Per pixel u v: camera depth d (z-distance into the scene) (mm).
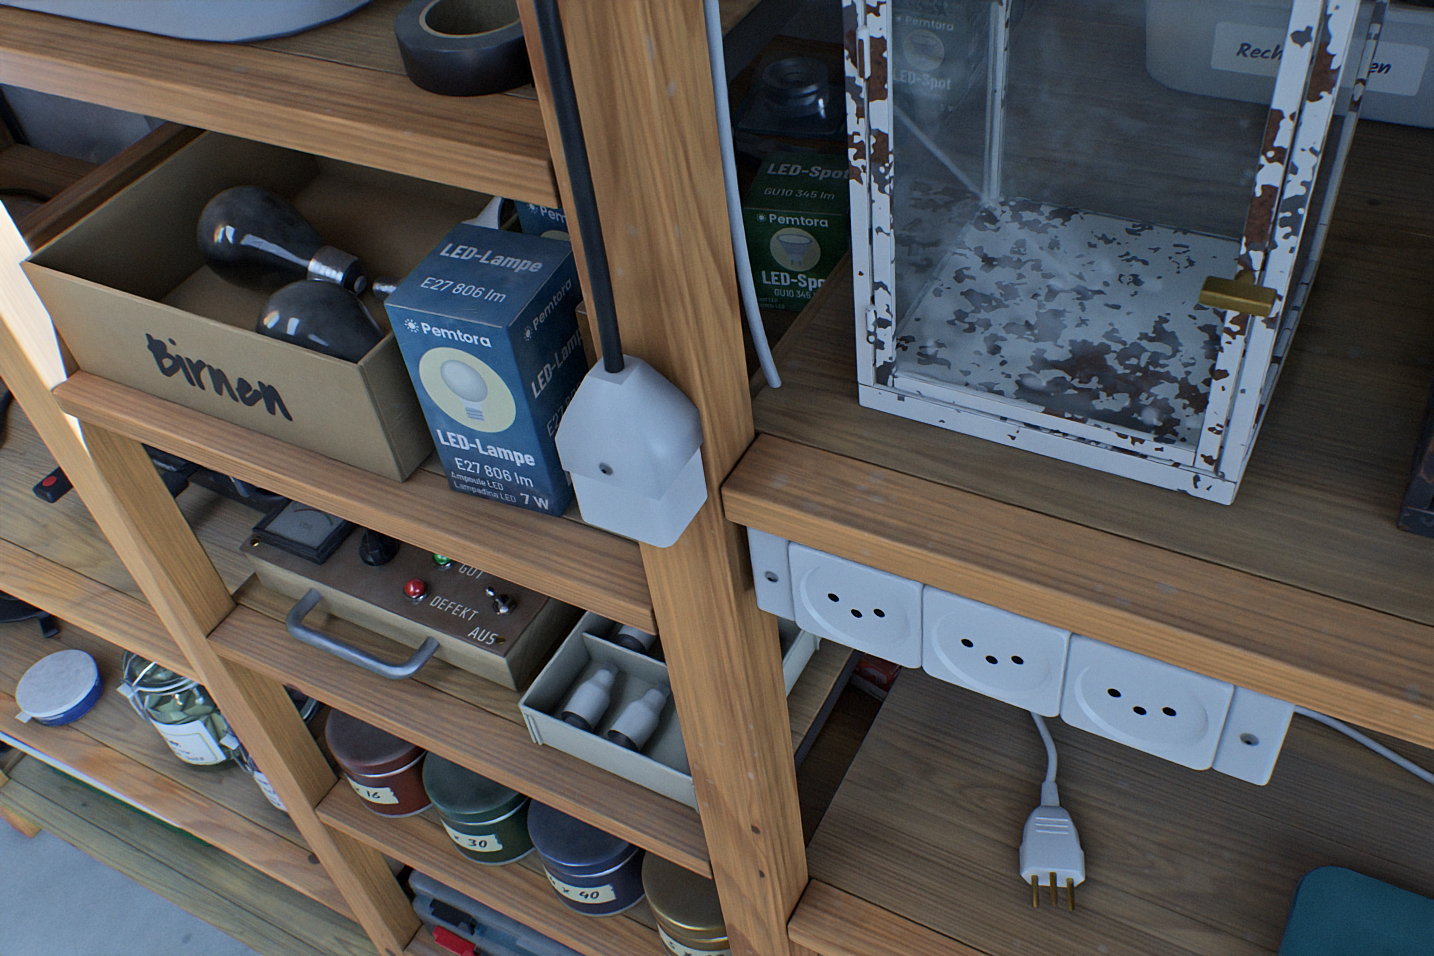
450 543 611
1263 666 401
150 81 479
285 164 816
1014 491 459
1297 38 329
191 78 475
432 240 775
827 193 661
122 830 1725
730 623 536
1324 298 515
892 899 729
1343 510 437
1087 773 772
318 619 881
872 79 398
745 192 788
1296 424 468
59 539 1058
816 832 763
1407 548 423
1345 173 573
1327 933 651
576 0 356
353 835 1031
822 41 914
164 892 1652
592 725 776
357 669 846
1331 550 426
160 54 492
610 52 362
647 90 365
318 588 855
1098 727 465
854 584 482
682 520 464
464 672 835
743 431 485
